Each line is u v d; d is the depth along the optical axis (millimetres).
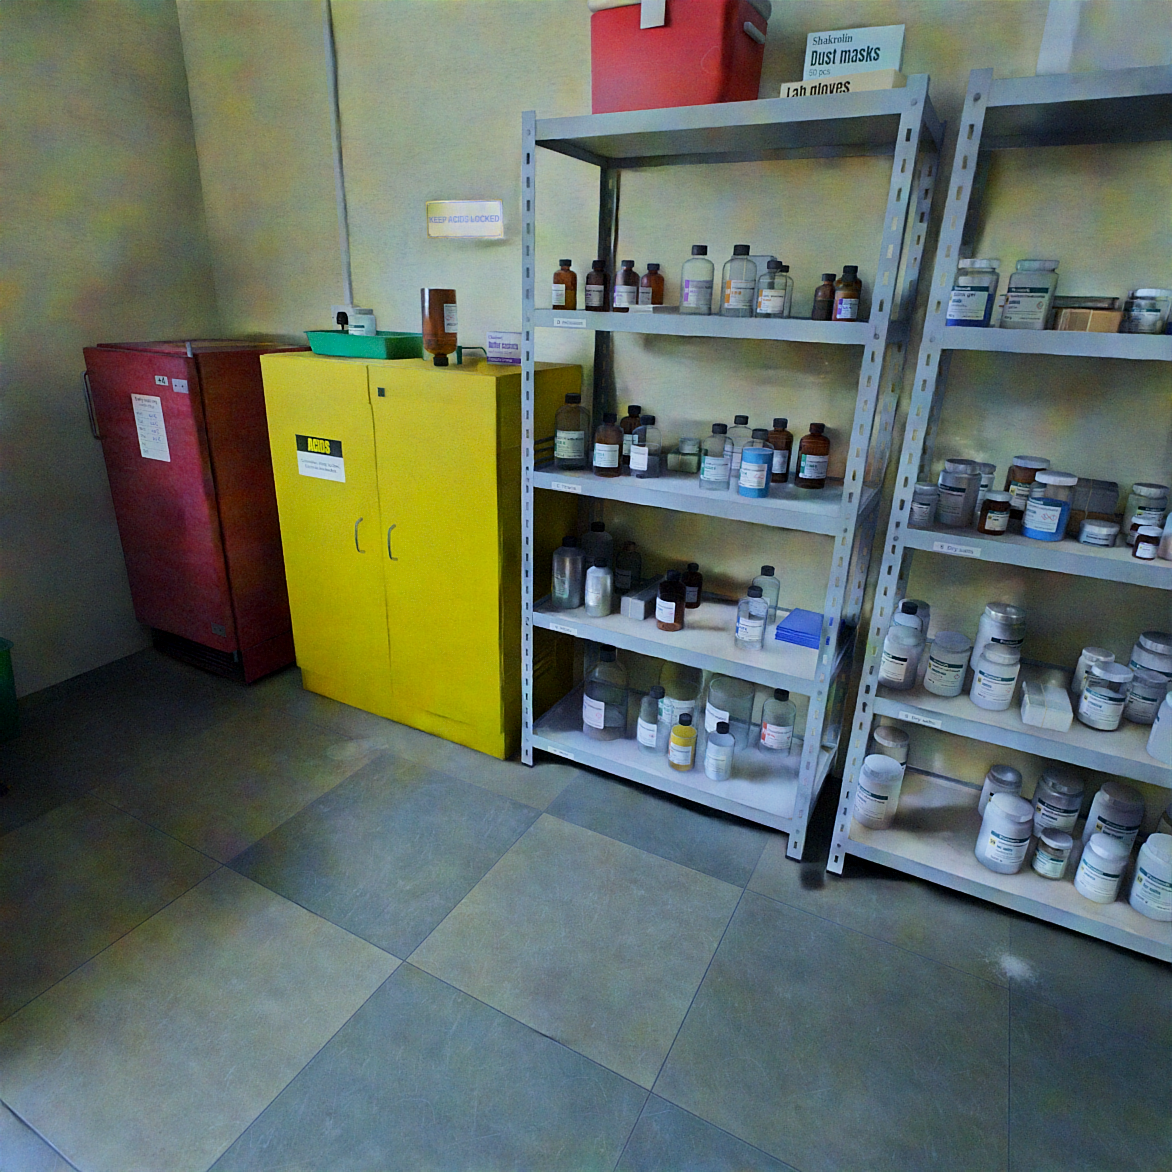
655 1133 1349
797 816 1969
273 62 2578
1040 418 1829
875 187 1848
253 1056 1462
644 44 1675
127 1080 1411
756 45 1707
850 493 1956
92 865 1926
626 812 2185
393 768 2353
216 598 2610
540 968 1671
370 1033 1514
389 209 2533
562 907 1840
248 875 1909
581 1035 1523
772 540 2244
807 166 1905
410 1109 1376
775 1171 1296
